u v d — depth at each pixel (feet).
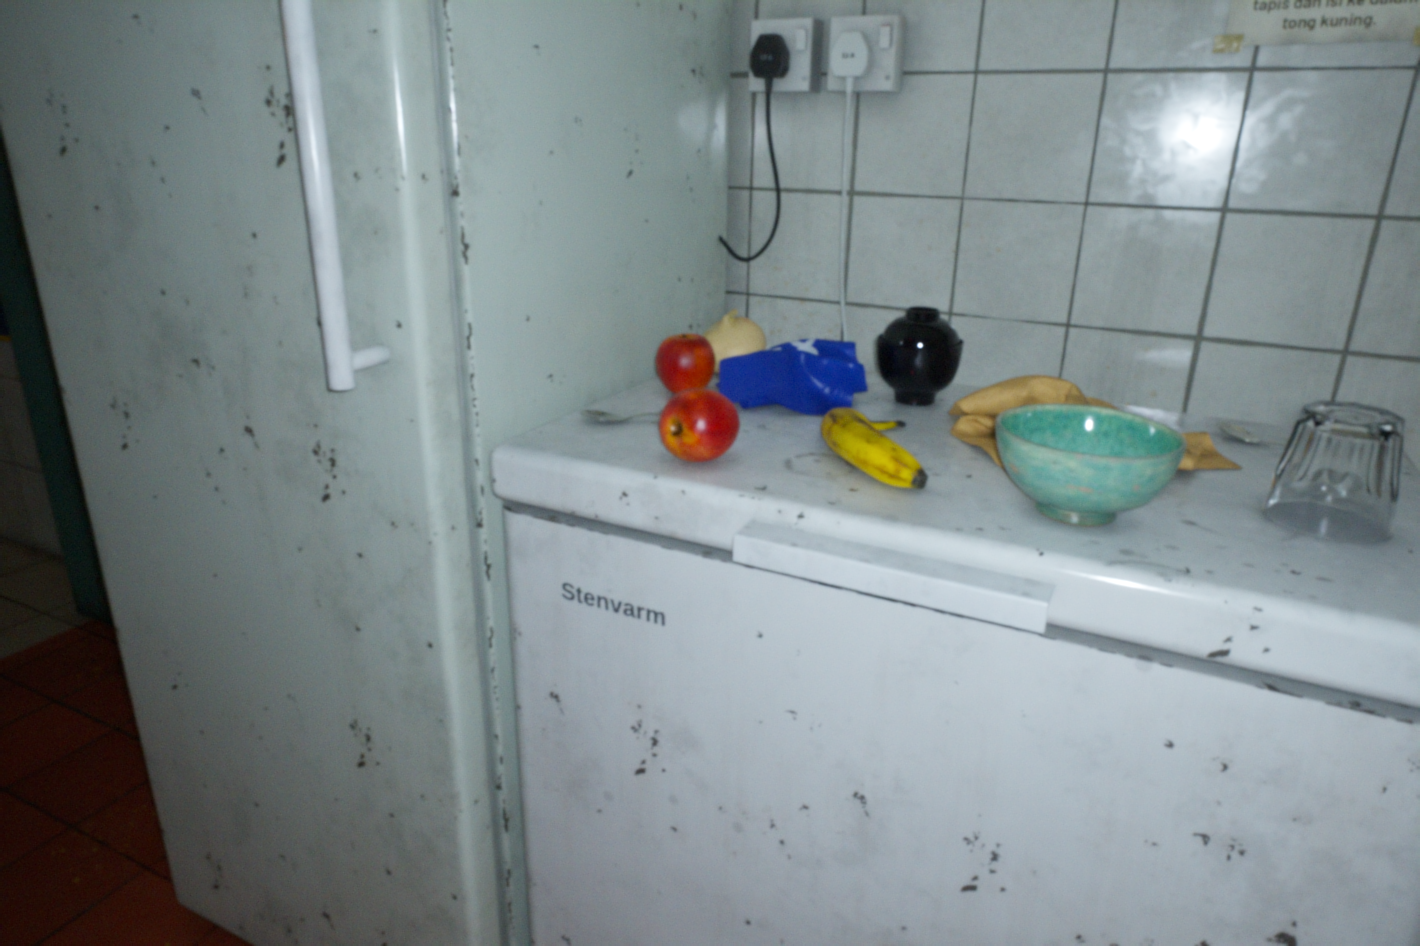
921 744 2.471
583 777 3.108
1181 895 2.263
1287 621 1.959
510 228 2.897
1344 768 2.005
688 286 4.033
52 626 7.090
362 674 3.211
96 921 4.476
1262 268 3.468
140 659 3.874
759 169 4.240
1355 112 3.208
